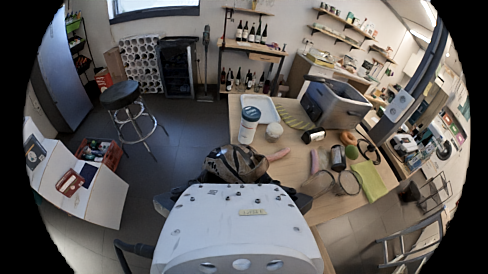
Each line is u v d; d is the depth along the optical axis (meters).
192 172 1.260
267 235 0.057
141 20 1.351
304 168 0.454
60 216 0.462
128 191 0.973
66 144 1.001
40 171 0.253
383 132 0.593
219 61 1.692
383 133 0.593
